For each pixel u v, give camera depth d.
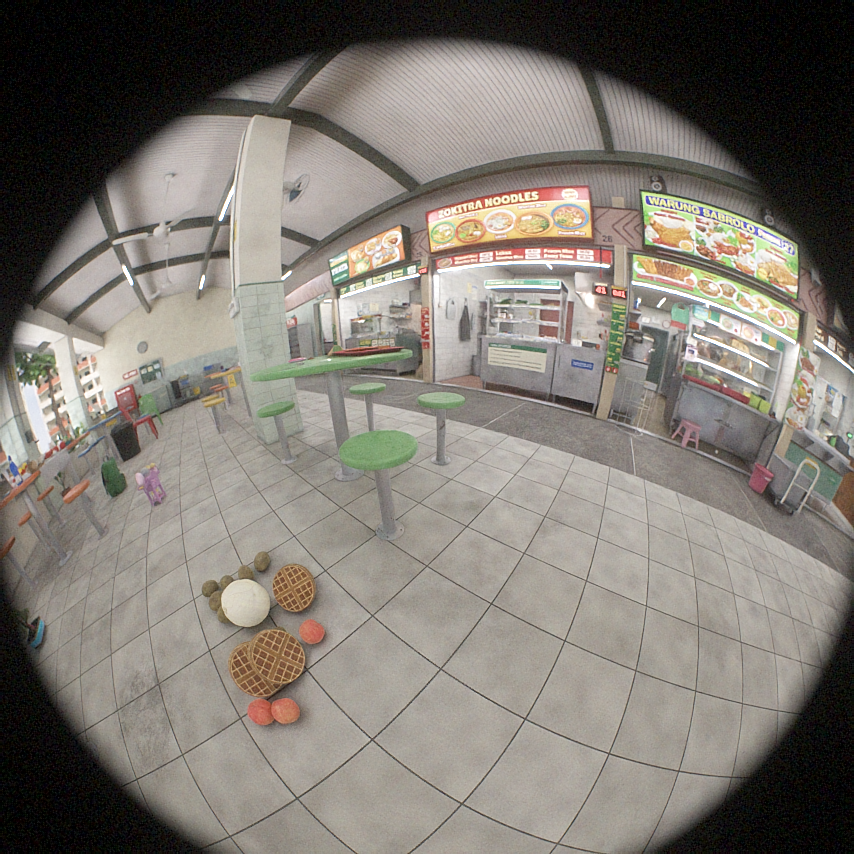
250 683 0.442
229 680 0.479
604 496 1.332
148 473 1.162
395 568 0.965
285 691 0.504
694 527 0.998
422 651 0.669
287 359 1.942
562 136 0.733
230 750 0.281
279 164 0.822
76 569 0.515
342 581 0.900
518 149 1.120
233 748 0.291
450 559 1.004
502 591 0.857
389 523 1.098
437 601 0.833
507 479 1.521
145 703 0.255
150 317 3.740
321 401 3.396
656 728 0.297
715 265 0.865
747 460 1.604
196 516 1.176
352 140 1.082
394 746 0.407
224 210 1.519
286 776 0.273
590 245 1.755
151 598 0.633
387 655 0.654
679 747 0.201
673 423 2.291
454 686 0.567
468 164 1.541
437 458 1.716
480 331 4.818
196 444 2.287
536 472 1.589
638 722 0.341
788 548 0.562
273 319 1.674
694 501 1.207
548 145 0.928
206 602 0.713
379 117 0.795
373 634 0.717
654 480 1.466
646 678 0.454
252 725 0.378
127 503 1.220
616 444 2.022
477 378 4.663
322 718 0.454
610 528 1.094
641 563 0.873
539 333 5.623
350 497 1.381
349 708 0.494
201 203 1.302
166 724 0.242
